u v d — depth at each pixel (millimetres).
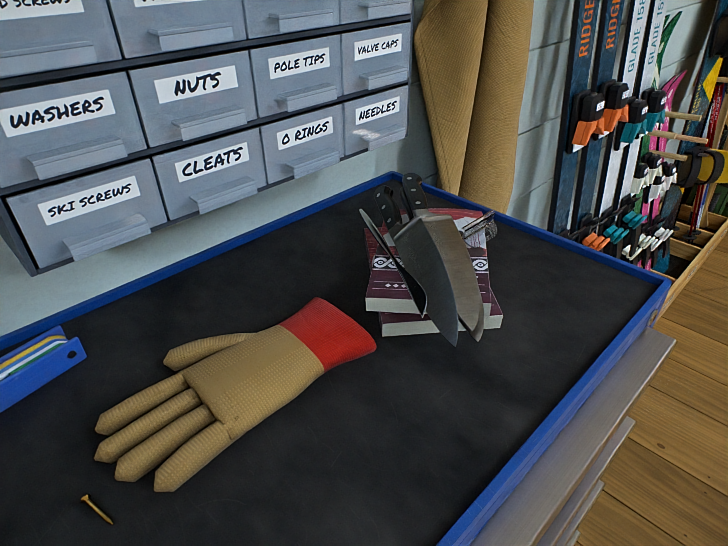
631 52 1186
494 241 672
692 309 2049
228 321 537
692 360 1809
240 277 605
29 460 398
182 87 383
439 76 753
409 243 562
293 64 446
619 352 511
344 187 785
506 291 580
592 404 483
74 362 481
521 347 503
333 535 348
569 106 1044
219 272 613
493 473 387
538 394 452
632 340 542
